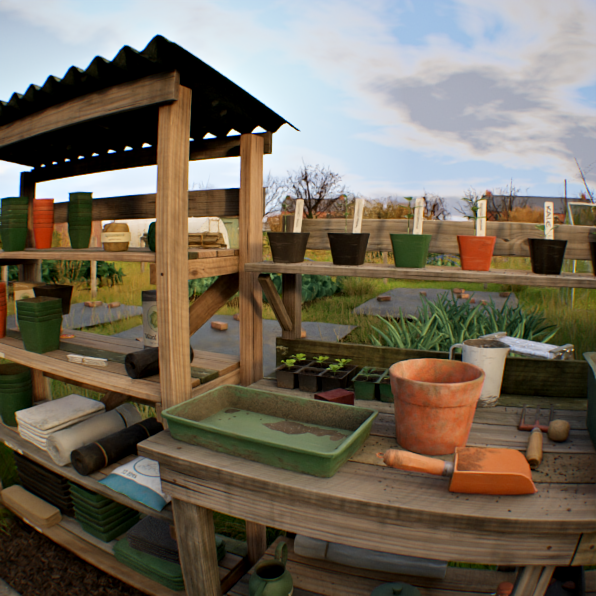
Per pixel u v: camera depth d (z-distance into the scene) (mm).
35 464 1682
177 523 934
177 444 910
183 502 918
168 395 1117
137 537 1404
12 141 1280
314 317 7148
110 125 1451
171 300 1094
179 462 856
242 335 1457
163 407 1128
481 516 642
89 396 3402
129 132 1537
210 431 882
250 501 823
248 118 1371
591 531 568
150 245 1255
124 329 6117
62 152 1790
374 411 964
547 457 811
